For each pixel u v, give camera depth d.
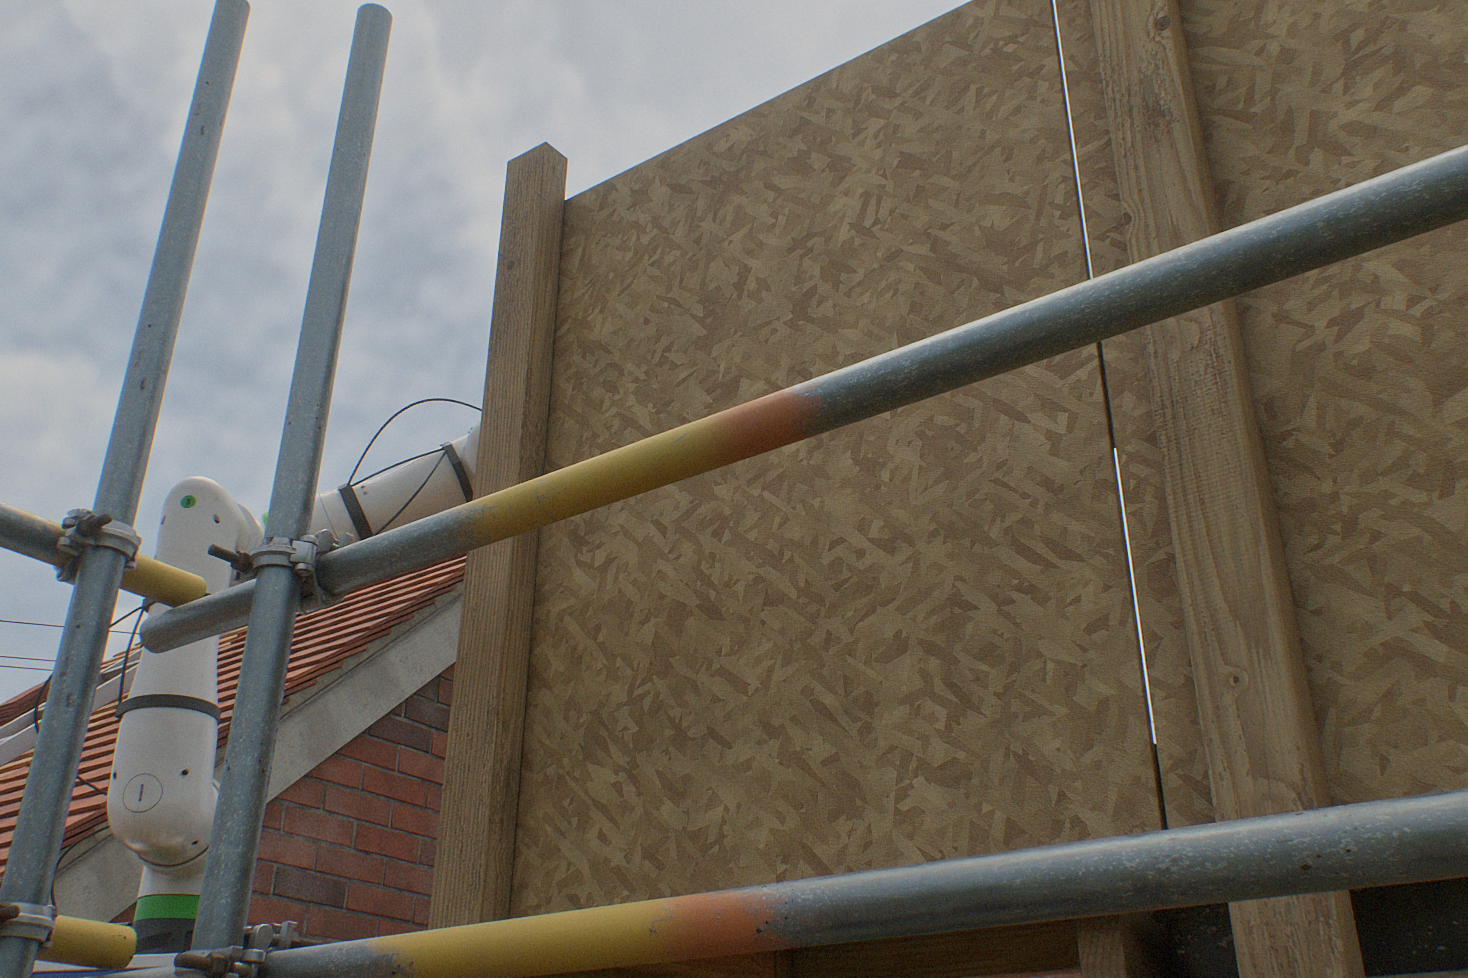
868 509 1.417
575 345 1.801
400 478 2.203
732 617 1.469
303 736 3.555
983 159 1.506
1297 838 0.847
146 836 1.758
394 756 3.806
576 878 1.459
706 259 1.713
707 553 1.525
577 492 1.366
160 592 1.739
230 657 4.461
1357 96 1.266
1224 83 1.358
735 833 1.361
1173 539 1.155
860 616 1.372
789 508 1.480
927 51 1.622
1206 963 1.157
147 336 1.758
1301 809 1.015
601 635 1.573
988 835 1.204
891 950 1.829
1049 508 1.292
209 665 1.891
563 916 1.174
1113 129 1.356
